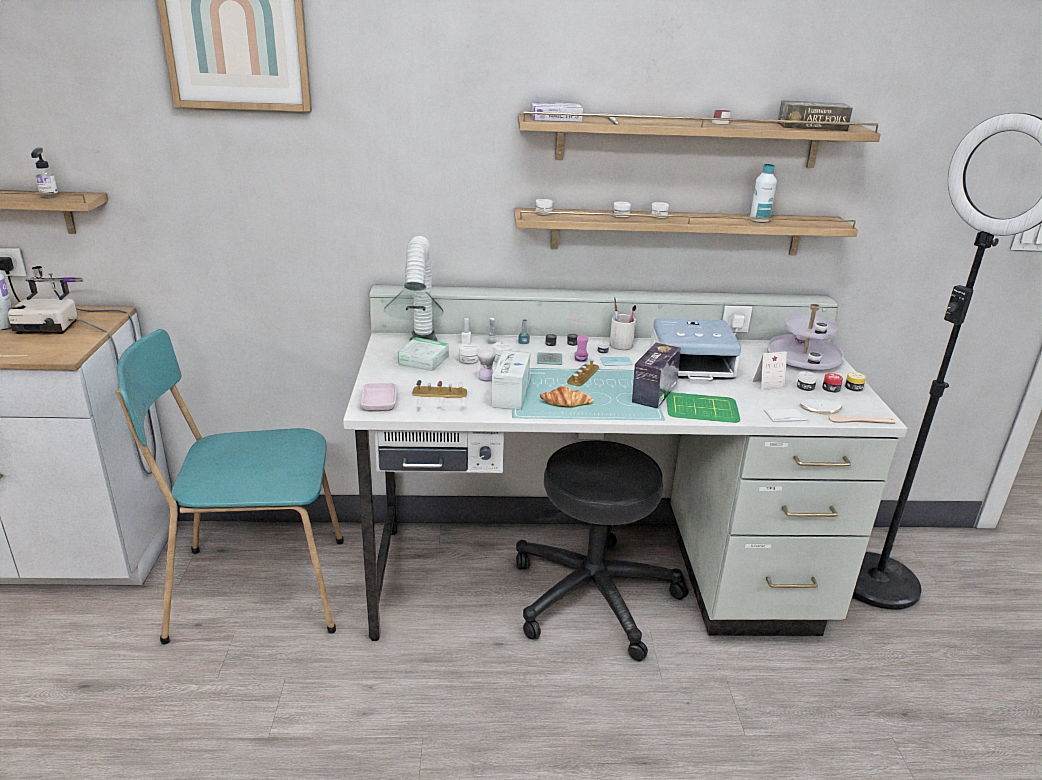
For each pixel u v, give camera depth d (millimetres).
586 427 1962
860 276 2446
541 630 2375
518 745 2020
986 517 2882
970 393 2652
